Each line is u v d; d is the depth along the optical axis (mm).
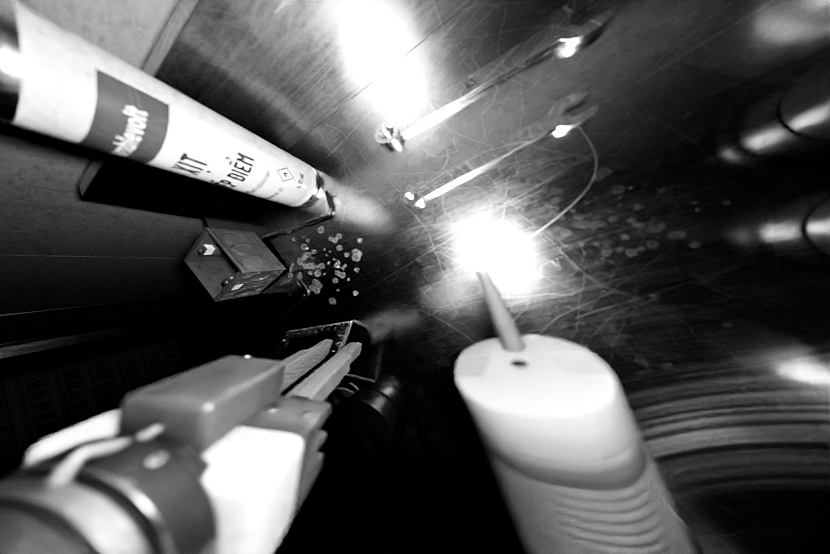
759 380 111
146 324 1546
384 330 200
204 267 244
